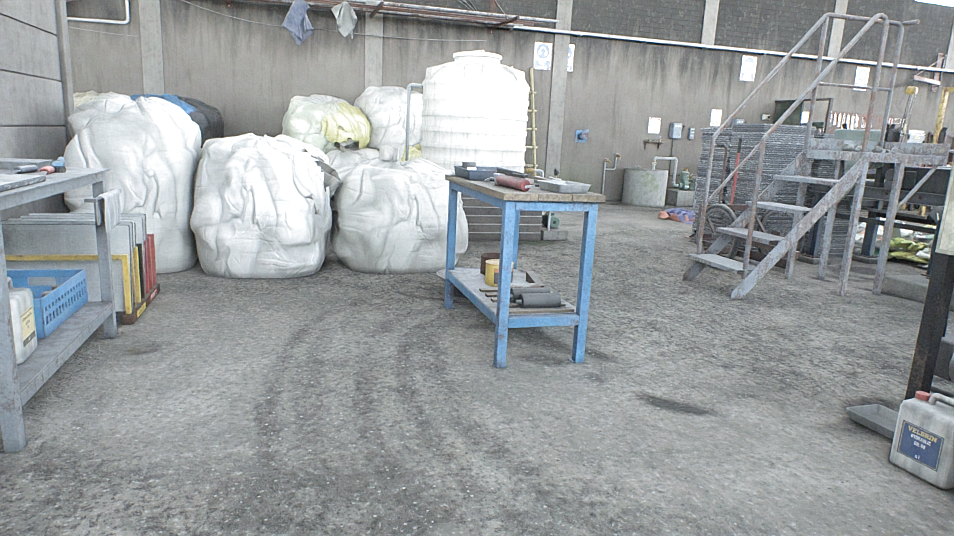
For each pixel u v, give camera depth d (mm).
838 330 3740
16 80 3825
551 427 2299
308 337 3148
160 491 1783
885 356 3300
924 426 2038
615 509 1806
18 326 2145
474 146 6108
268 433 2149
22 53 3920
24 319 2196
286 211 4197
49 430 2096
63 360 2329
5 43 3688
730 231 4741
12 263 3090
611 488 1914
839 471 2085
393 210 4491
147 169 4067
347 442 2115
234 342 3023
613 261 5545
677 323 3719
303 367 2753
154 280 3807
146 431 2121
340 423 2248
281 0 8703
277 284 4163
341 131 8405
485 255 3745
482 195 3031
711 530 1730
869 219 5439
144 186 4059
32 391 2050
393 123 8609
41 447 1987
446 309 3771
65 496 1738
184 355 2824
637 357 3095
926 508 1891
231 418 2245
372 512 1735
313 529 1649
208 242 4121
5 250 3077
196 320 3328
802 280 5134
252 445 2064
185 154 4230
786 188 6032
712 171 6569
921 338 2197
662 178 10492
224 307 3587
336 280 4353
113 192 2769
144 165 4067
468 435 2206
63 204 4573
